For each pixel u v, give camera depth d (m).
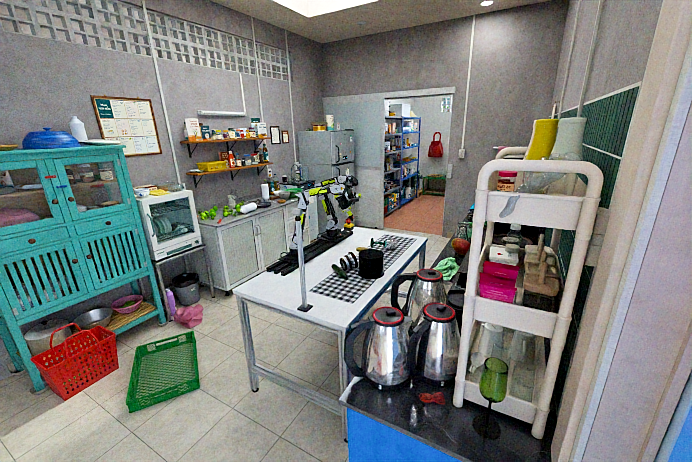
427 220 5.749
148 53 2.841
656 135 0.477
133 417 1.906
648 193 0.490
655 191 0.476
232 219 3.152
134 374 2.150
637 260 0.512
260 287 1.842
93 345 2.111
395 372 0.977
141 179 2.867
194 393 2.070
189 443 1.737
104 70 2.511
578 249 0.663
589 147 1.031
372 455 1.000
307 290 1.793
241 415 1.900
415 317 1.219
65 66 2.301
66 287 2.155
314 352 2.421
